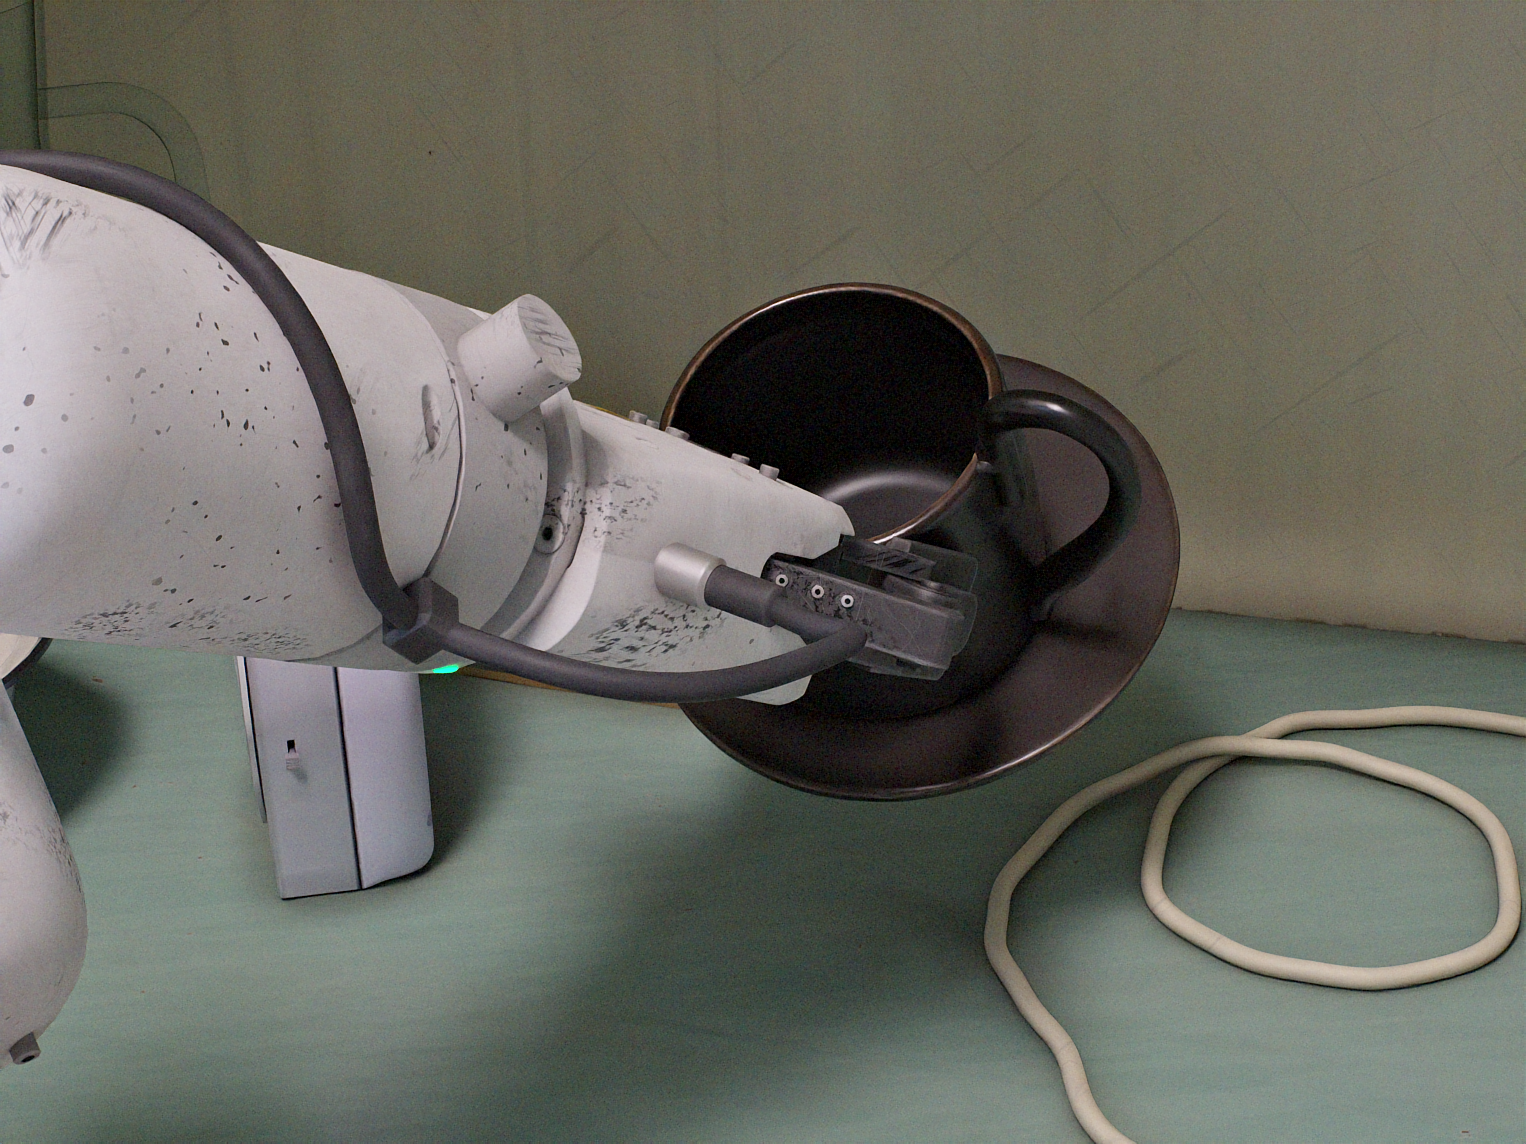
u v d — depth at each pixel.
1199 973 0.715
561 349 0.481
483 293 0.960
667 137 0.912
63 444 0.387
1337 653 0.890
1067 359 0.900
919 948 0.731
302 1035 0.703
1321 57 0.831
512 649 0.465
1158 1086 0.669
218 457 0.413
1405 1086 0.665
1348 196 0.847
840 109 0.888
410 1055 0.692
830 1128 0.657
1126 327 0.889
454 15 0.917
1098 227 0.877
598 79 0.910
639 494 0.509
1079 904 0.750
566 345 0.483
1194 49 0.842
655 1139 0.656
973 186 0.885
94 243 0.398
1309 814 0.792
